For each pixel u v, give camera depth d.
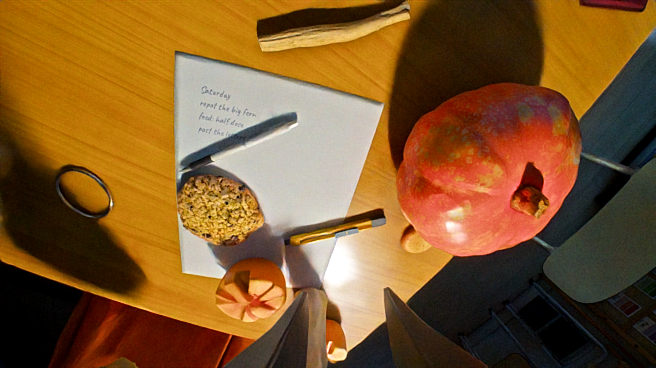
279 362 0.052
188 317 0.338
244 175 0.238
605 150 1.179
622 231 0.397
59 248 0.260
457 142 0.156
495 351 1.716
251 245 0.281
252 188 0.246
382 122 0.227
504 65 0.211
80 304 0.572
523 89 0.155
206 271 0.295
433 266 0.332
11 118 0.188
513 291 1.714
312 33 0.173
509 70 0.214
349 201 0.265
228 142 0.222
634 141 1.173
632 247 0.375
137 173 0.226
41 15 0.157
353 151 0.238
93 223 0.248
